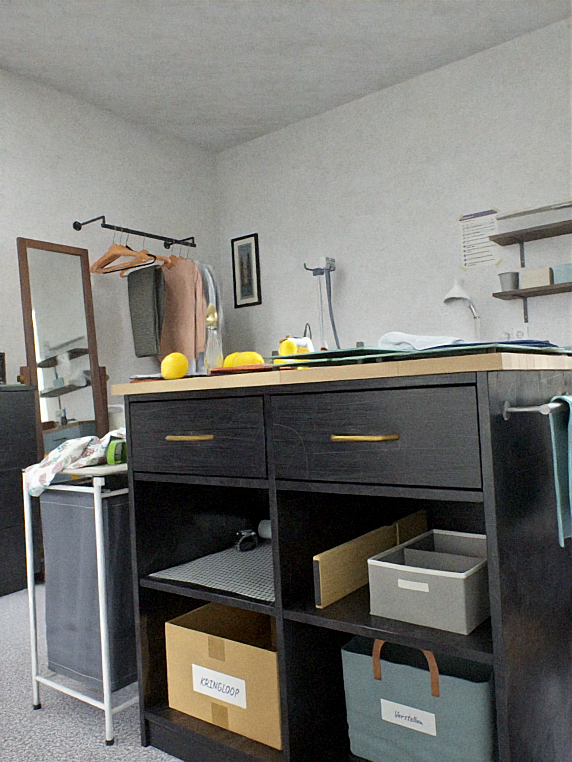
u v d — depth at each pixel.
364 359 1.097
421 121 3.531
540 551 1.115
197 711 1.406
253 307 4.323
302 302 4.065
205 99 3.679
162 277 3.535
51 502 1.645
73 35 2.970
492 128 3.286
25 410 2.768
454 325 3.434
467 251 3.379
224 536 1.703
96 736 1.514
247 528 1.781
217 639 1.363
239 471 1.257
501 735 0.939
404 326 3.620
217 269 4.460
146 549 1.485
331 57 3.292
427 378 1.003
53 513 1.640
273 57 3.261
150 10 2.812
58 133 3.471
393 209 3.649
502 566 0.948
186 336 3.709
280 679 1.205
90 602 1.543
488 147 3.301
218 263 4.472
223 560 1.573
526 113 3.178
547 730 1.089
